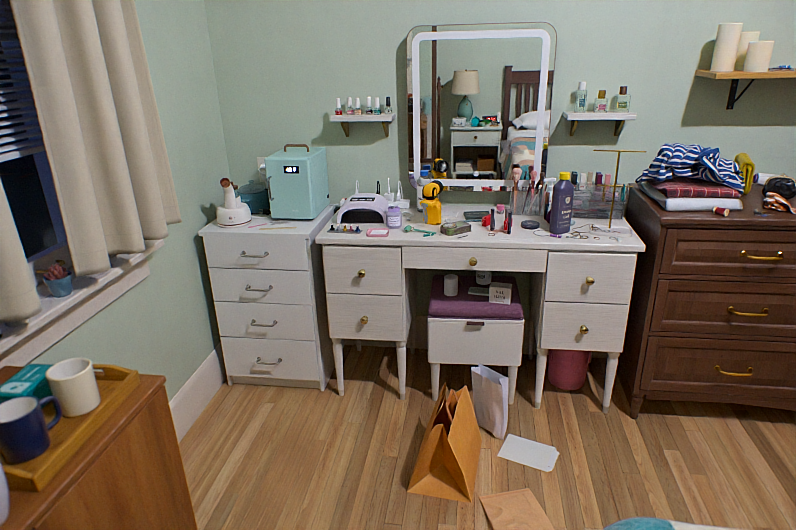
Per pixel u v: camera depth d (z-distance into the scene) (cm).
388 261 209.7
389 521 178.9
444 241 203.4
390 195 240.5
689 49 210.1
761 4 201.2
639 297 211.8
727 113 216.9
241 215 222.7
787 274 189.8
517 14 213.7
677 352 207.4
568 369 236.8
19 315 124.4
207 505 187.0
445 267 207.3
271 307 229.7
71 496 98.8
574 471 197.0
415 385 247.9
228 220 221.5
